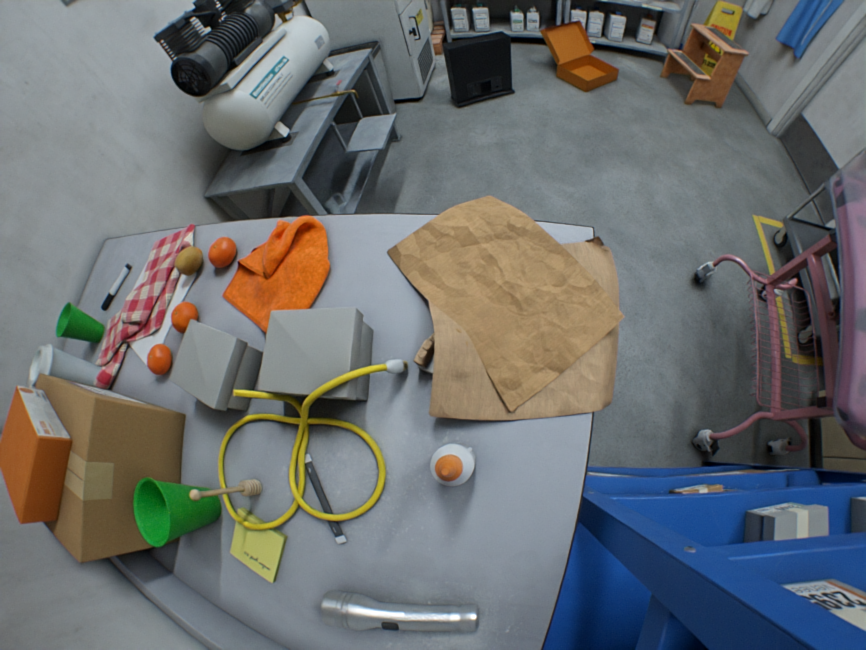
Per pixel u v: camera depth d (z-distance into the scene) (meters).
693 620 0.089
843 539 0.096
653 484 0.524
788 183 1.189
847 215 0.385
